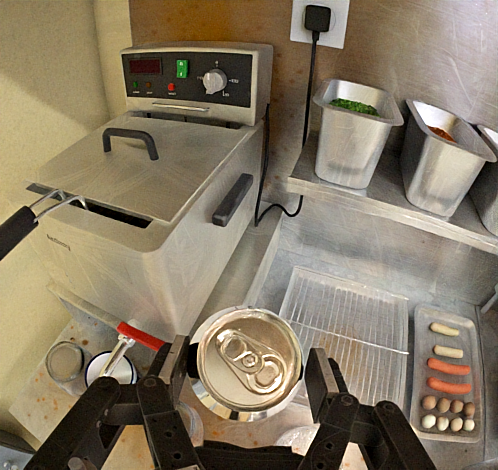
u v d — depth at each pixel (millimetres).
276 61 411
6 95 341
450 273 540
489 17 223
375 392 407
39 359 556
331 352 499
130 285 272
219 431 397
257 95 369
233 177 358
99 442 80
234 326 145
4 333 447
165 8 396
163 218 248
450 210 299
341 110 268
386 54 339
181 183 287
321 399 112
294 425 405
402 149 385
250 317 149
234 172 356
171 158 325
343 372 468
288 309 568
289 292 595
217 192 319
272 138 510
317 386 121
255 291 529
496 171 274
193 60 355
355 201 325
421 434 354
